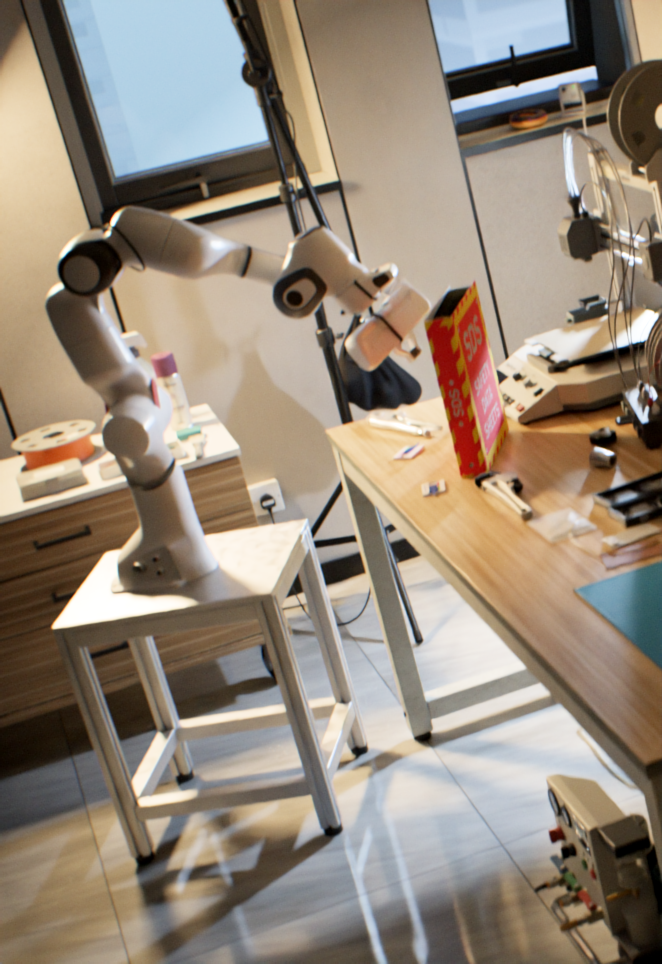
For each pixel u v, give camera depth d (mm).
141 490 3811
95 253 3583
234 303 4972
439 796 4066
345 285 3682
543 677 2874
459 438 3558
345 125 4928
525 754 4171
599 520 3266
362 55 4886
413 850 3875
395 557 4890
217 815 4170
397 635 4203
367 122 4947
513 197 5159
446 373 3505
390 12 4877
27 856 4155
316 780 3941
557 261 5265
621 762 2591
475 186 5110
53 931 3838
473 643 4769
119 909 3871
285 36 4982
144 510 3843
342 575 5319
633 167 3655
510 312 5263
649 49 4195
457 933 3561
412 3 4891
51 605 4432
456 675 4613
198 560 3898
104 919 3845
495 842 3845
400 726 4411
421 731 4303
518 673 4348
